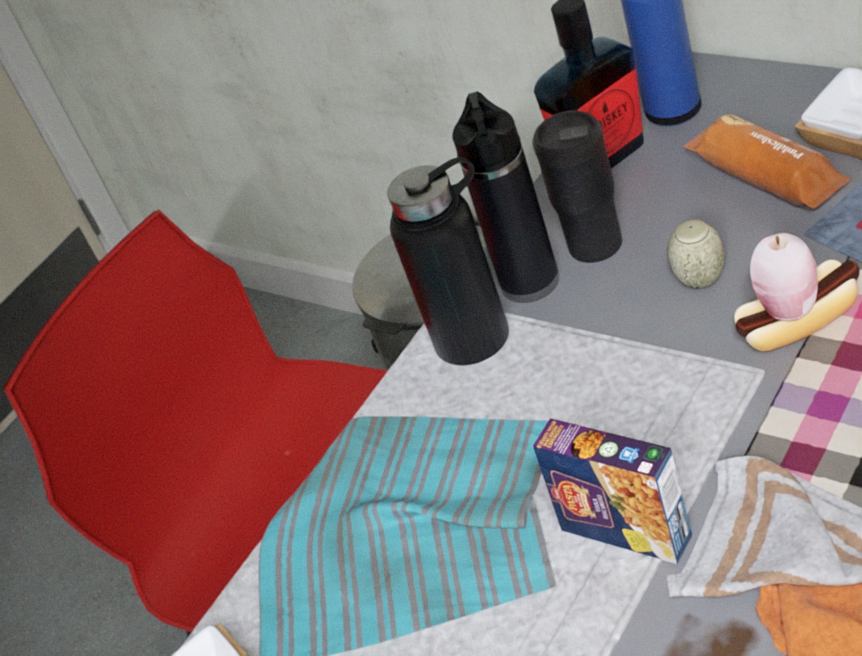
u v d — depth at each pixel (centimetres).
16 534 271.4
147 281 194.1
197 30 259.5
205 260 200.6
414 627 142.9
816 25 192.5
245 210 292.2
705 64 201.6
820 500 143.0
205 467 202.3
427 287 160.5
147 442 195.6
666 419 155.2
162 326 196.9
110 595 255.1
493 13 220.4
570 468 138.6
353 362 284.5
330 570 150.6
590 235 173.7
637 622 138.0
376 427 164.1
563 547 146.0
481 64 229.3
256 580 151.9
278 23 247.1
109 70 282.0
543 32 217.9
